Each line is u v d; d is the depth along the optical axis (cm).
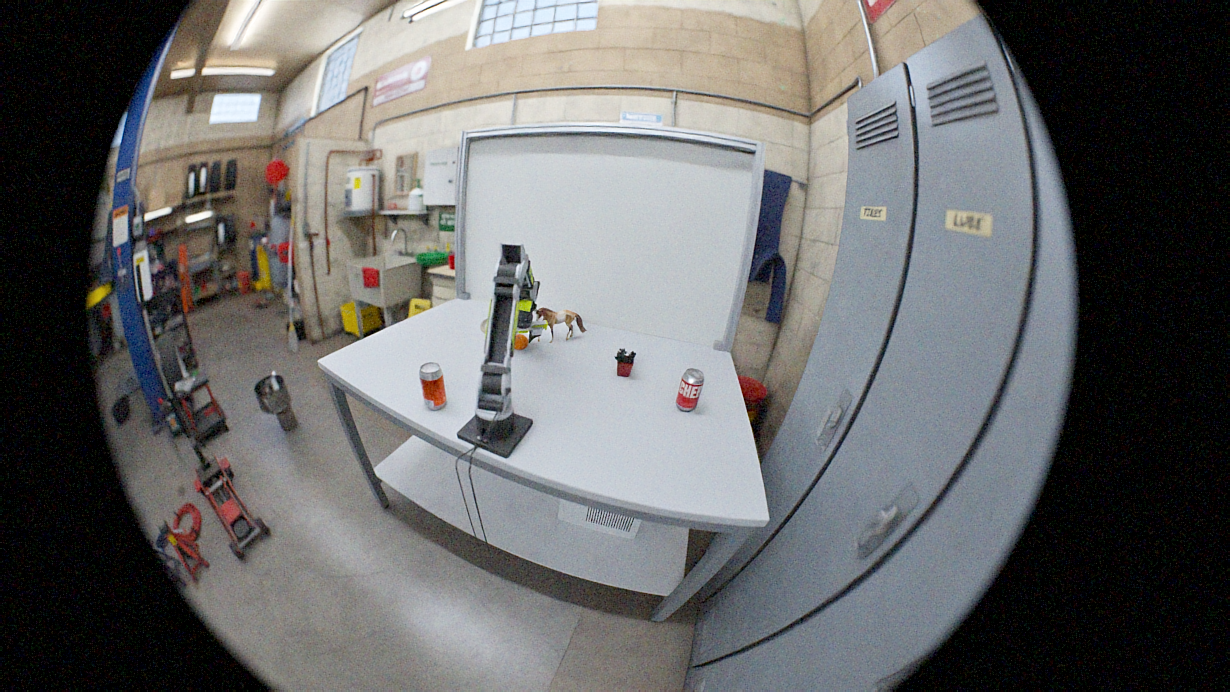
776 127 156.7
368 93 240.8
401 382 82.7
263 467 94.2
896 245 36.0
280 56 193.4
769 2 121.3
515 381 93.1
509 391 64.8
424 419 69.6
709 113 168.6
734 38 143.6
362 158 255.8
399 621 57.1
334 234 247.5
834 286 61.0
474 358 103.5
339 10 166.1
